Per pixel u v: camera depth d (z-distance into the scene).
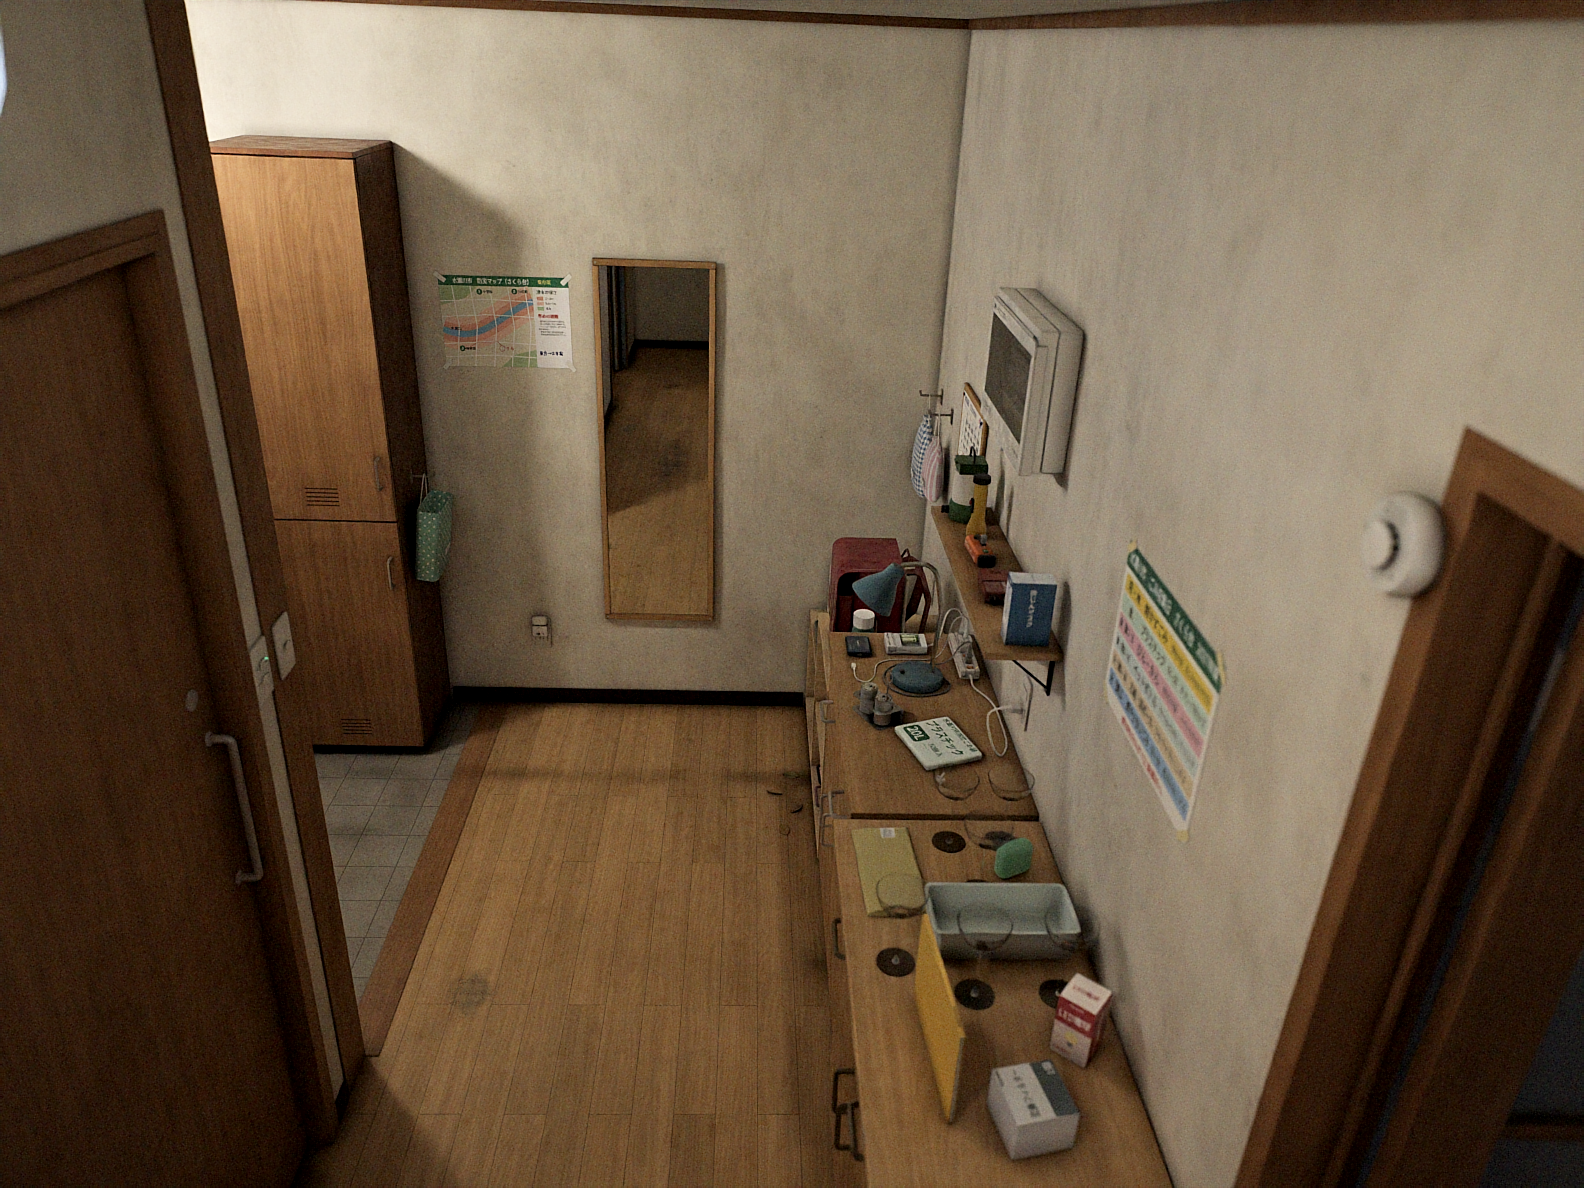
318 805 2.649
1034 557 2.698
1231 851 1.588
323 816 2.683
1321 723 1.350
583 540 4.345
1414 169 1.186
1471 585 1.111
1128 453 2.052
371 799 4.017
